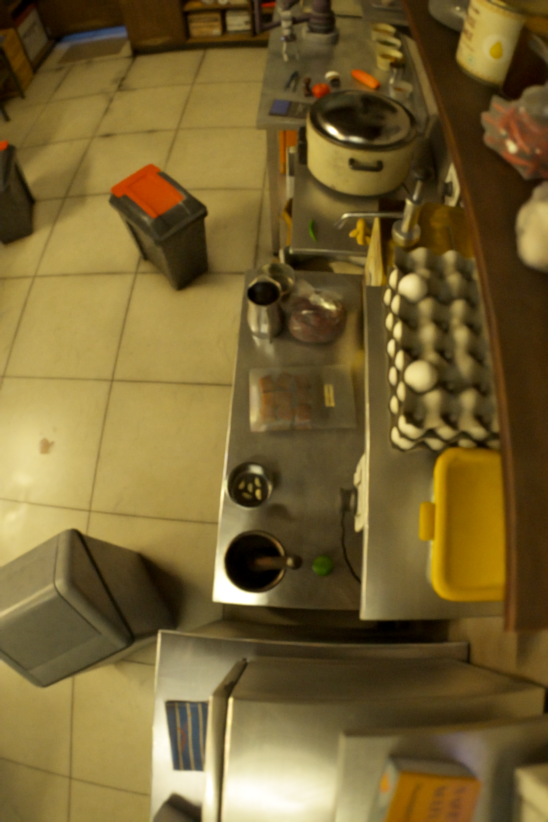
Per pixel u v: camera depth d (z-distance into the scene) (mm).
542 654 662
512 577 370
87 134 2891
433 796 303
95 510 1988
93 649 1163
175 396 2159
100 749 1616
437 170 1451
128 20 2931
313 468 1206
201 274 2389
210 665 1001
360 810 345
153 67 3191
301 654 1004
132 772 1581
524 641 737
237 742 545
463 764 350
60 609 1082
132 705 1692
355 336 1332
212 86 3022
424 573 683
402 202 1069
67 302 2370
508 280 472
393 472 739
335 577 1110
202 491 2005
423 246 1020
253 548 1101
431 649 992
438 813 297
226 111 2888
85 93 3116
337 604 1087
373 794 351
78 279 2419
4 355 2278
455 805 299
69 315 2340
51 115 3036
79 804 1518
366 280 1278
